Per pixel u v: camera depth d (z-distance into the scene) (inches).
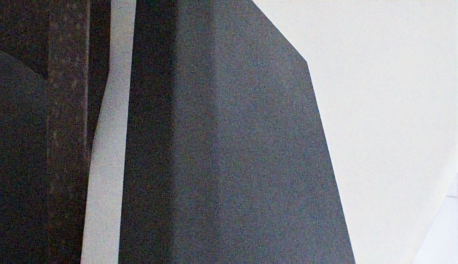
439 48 6.21
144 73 2.51
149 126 2.35
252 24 2.91
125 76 2.56
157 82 2.45
